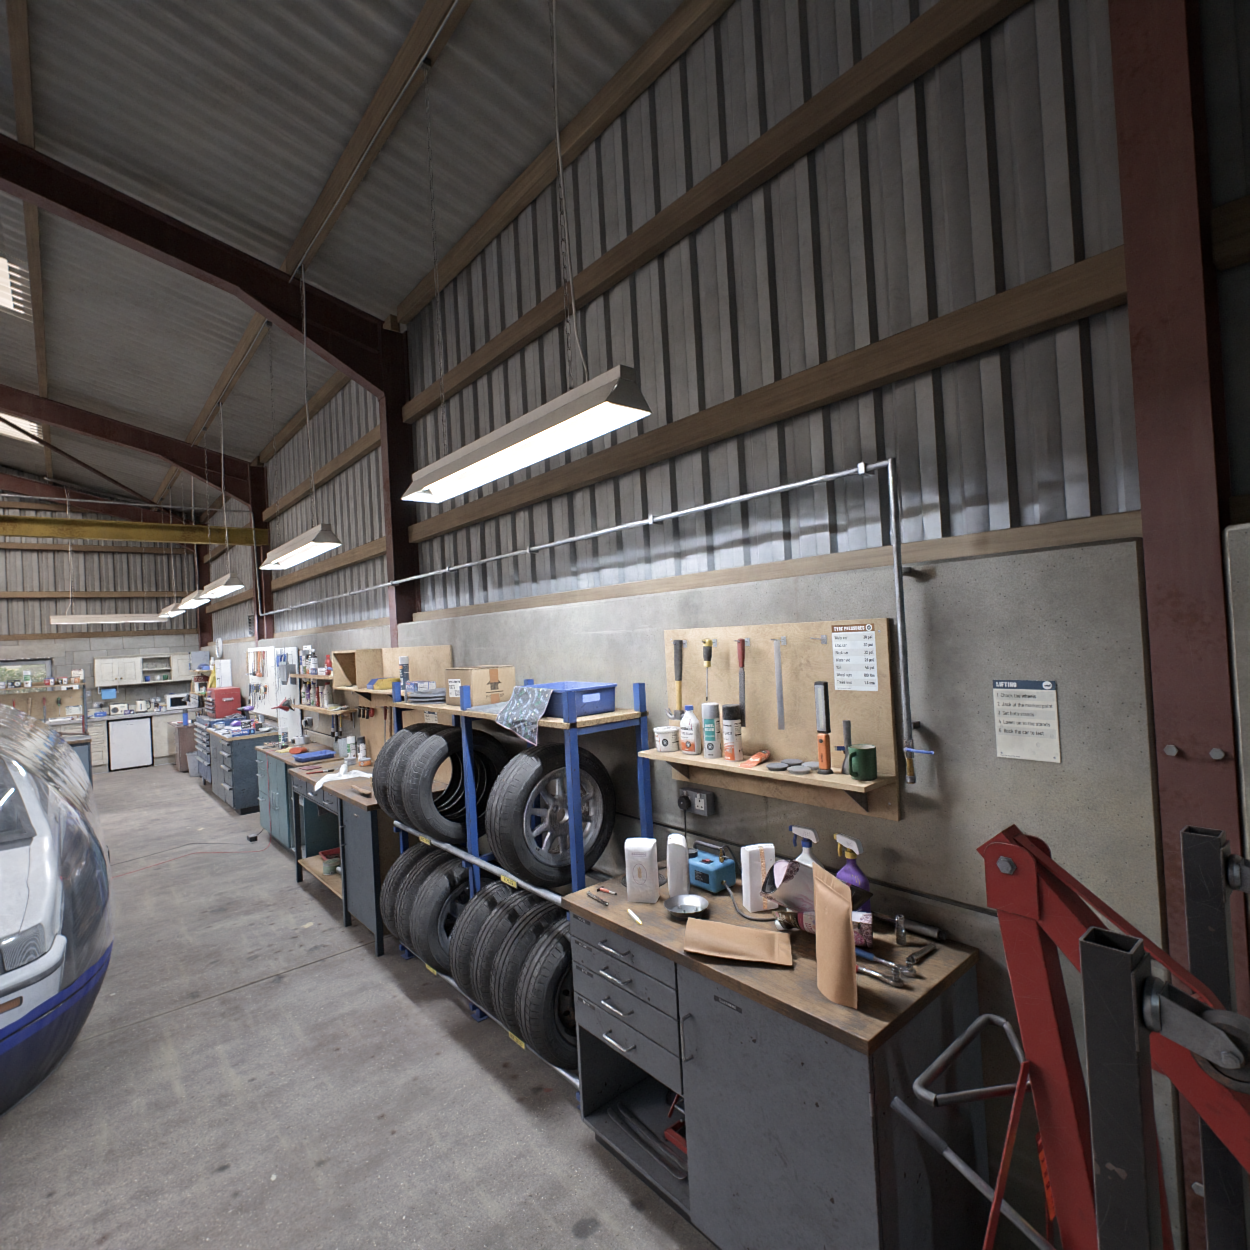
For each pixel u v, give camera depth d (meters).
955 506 2.095
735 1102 1.805
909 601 1.987
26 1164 2.449
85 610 11.432
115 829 7.234
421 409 4.862
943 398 2.112
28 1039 2.707
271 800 6.063
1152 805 1.558
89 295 5.550
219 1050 3.089
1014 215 1.939
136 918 4.717
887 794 2.040
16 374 7.303
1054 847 1.716
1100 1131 0.895
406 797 3.371
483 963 2.854
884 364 2.152
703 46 2.793
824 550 2.431
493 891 3.148
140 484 10.962
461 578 4.629
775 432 2.578
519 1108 2.601
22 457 10.273
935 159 2.107
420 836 3.614
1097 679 1.633
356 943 4.128
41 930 3.006
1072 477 1.831
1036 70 1.865
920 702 1.972
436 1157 2.376
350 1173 2.325
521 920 2.862
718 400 2.793
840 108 2.240
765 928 2.056
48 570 11.146
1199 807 1.494
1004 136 1.952
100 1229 2.151
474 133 3.592
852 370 2.239
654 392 3.087
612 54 3.082
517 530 4.087
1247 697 1.427
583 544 3.543
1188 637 1.498
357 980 3.669
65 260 5.112
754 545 2.702
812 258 2.428
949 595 1.898
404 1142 2.456
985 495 2.004
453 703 3.528
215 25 3.183
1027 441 1.932
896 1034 1.573
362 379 4.977
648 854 2.294
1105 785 1.627
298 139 3.735
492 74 3.217
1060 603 1.688
